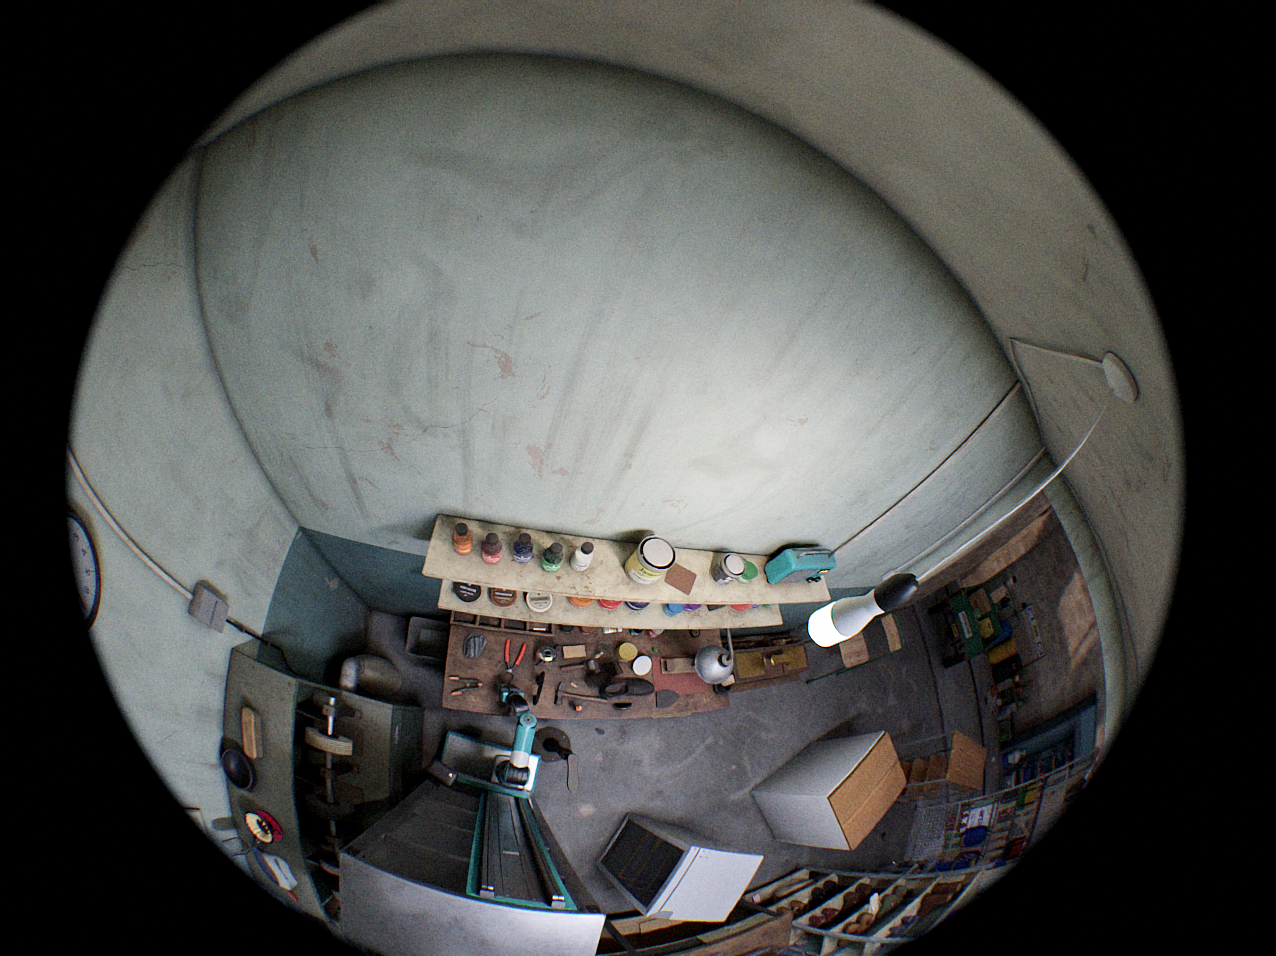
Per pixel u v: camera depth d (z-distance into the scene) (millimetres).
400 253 378
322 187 234
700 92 221
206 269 207
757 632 2400
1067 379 211
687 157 311
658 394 649
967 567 2611
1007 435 747
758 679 1961
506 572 881
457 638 1426
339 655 1269
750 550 1201
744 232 401
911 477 910
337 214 286
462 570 838
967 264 280
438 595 1481
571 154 303
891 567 1609
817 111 158
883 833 1289
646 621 1239
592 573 968
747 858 796
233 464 555
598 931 193
